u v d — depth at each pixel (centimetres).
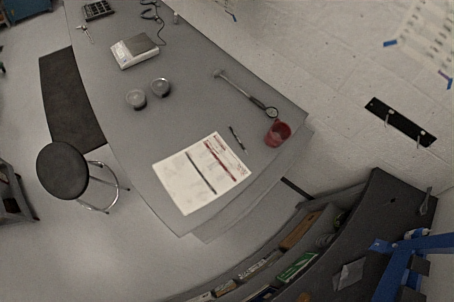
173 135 63.1
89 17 112.7
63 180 46.2
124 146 55.2
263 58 88.2
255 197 47.1
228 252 57.8
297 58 73.9
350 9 52.9
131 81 81.3
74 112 132.6
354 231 24.4
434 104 33.3
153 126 64.9
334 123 67.5
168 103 75.1
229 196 45.4
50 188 38.4
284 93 84.8
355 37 53.9
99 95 71.1
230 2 92.2
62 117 124.0
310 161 83.9
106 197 80.5
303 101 77.5
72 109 134.4
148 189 43.7
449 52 29.0
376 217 26.1
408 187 31.5
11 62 150.1
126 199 84.5
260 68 91.8
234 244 64.5
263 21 81.4
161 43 106.7
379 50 48.4
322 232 44.5
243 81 90.5
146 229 66.9
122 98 72.7
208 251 57.9
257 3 80.7
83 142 112.3
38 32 208.2
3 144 66.8
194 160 55.8
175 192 44.6
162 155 55.6
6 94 113.3
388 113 47.8
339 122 65.5
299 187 98.1
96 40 100.0
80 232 41.7
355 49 54.8
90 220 57.0
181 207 40.2
